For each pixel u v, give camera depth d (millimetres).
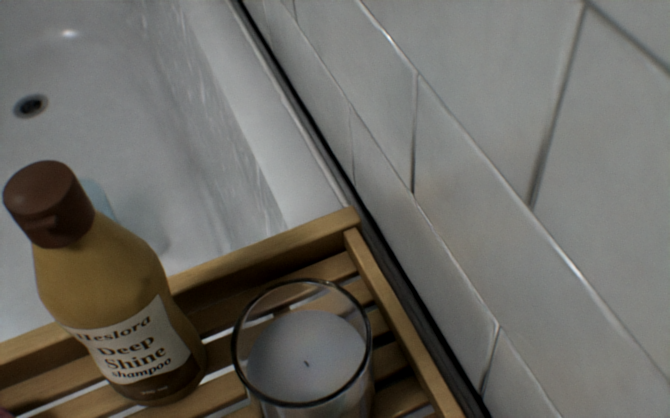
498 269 329
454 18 275
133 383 408
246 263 481
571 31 206
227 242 1013
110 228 329
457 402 411
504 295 334
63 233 302
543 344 312
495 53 254
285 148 595
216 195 991
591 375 278
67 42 1384
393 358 451
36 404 453
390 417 426
